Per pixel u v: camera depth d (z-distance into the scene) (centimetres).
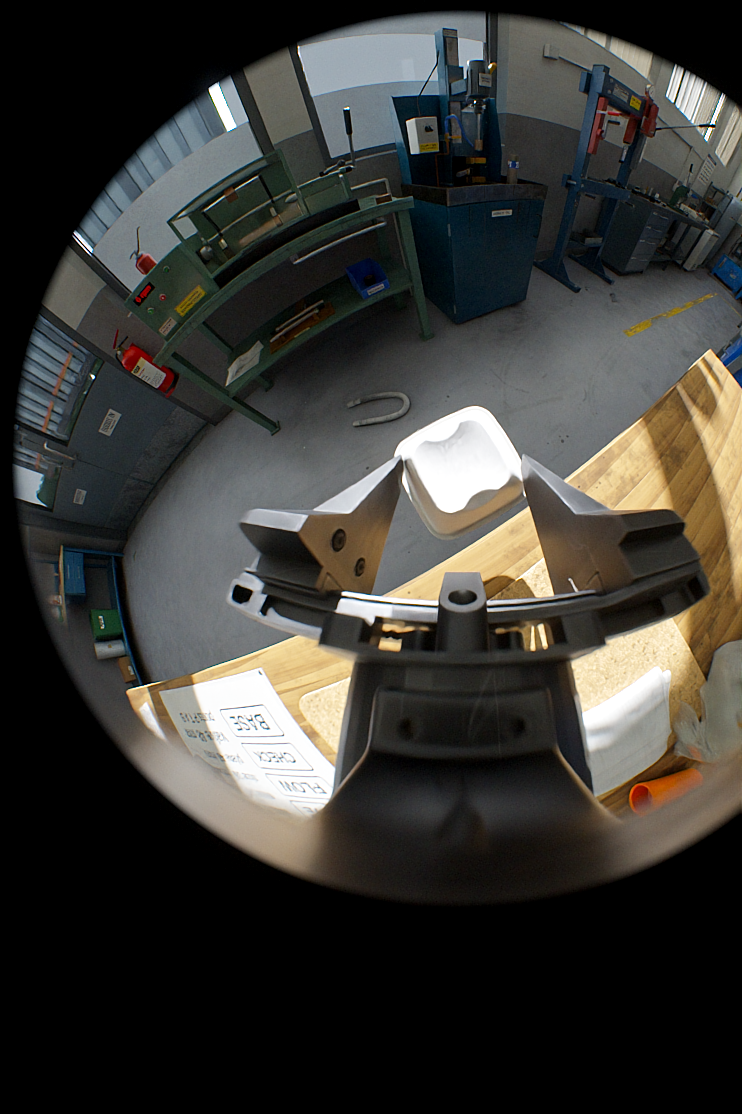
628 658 11.9
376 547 9.4
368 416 117.7
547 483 9.3
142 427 74.8
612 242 144.5
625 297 153.1
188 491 107.5
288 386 129.1
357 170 54.6
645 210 93.5
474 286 112.5
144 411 71.0
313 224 52.0
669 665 10.9
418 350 131.2
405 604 5.8
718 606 12.2
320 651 13.2
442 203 63.4
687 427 18.4
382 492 9.9
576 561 7.2
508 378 122.2
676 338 137.5
